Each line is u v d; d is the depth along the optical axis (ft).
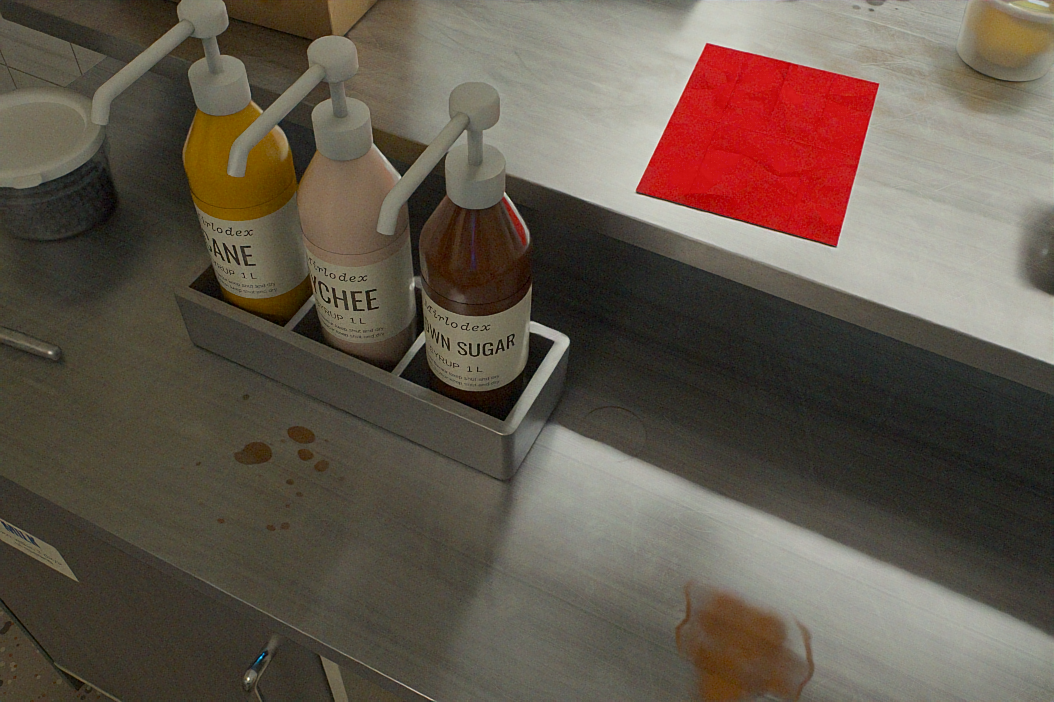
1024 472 2.723
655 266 3.196
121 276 3.093
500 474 2.621
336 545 2.513
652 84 2.994
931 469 2.720
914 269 2.514
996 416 2.845
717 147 2.800
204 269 2.811
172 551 2.487
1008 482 2.700
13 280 3.067
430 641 2.356
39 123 3.124
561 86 2.973
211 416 2.759
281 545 2.508
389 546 2.516
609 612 2.419
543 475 2.668
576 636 2.376
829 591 2.473
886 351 2.992
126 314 2.992
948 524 2.609
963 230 2.615
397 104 2.892
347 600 2.417
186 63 3.009
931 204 2.678
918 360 2.973
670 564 2.508
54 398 2.782
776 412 2.830
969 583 2.500
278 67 2.992
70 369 2.850
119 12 3.157
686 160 2.759
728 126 2.864
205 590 2.488
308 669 2.835
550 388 2.663
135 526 2.530
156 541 2.504
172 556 2.479
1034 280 2.502
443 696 2.272
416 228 3.275
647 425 2.786
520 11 3.233
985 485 2.692
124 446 2.686
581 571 2.487
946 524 2.609
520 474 2.667
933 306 2.435
